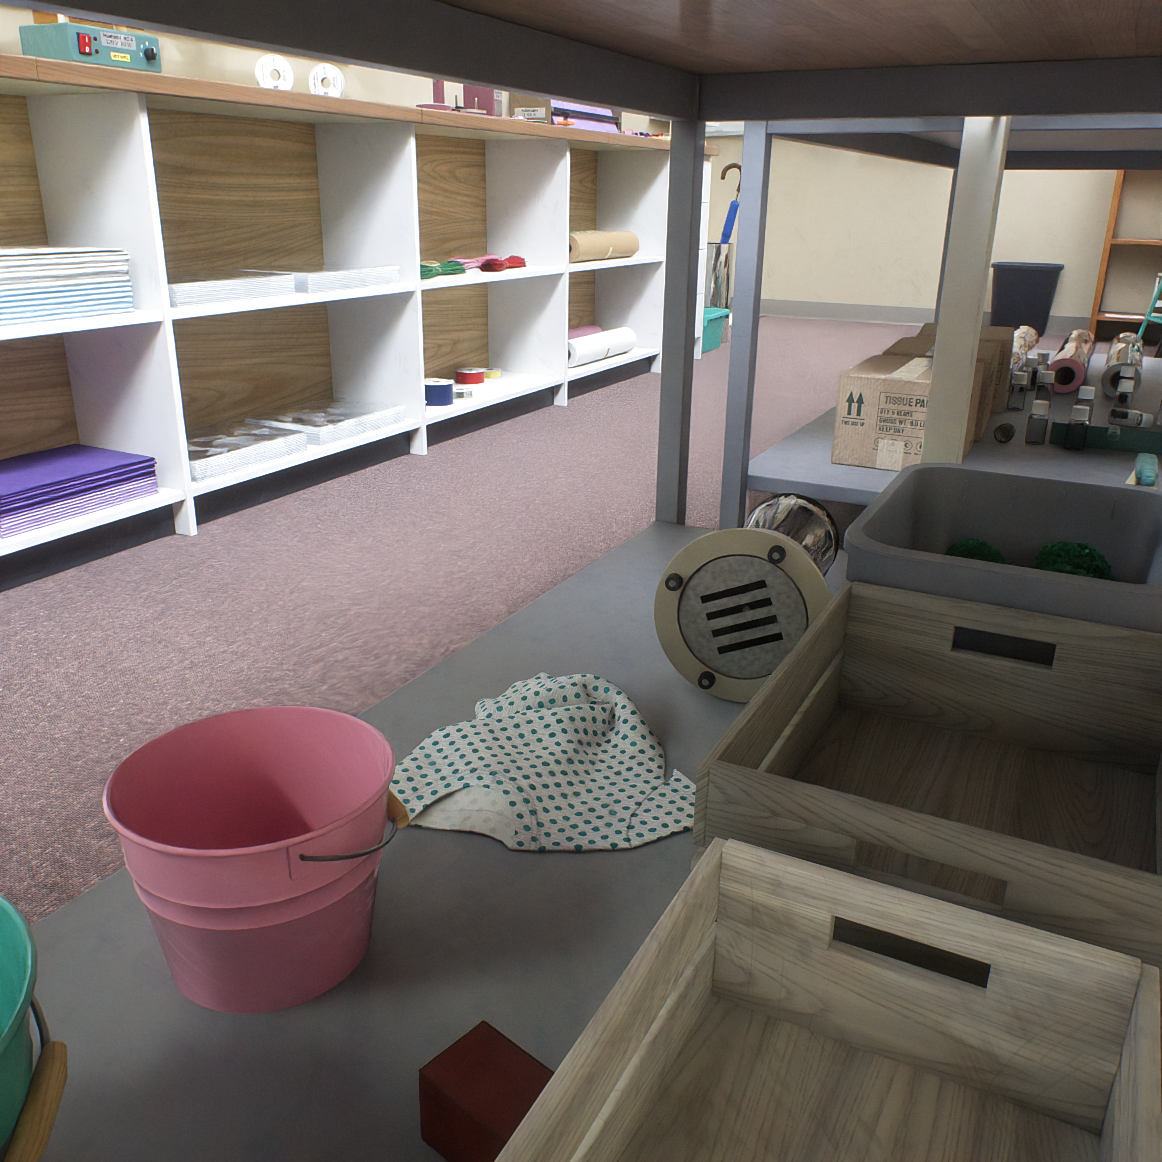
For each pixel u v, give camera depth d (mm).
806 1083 611
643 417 3471
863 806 650
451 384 3090
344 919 672
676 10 957
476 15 979
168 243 2414
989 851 618
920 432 1971
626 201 4196
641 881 801
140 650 1666
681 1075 616
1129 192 5441
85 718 1450
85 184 2049
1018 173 5649
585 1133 504
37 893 1089
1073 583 948
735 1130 580
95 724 1434
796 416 3521
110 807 639
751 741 780
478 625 1781
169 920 639
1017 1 891
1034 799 905
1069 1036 571
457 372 3452
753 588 1091
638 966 544
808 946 633
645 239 4208
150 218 1997
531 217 3483
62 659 1630
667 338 1591
